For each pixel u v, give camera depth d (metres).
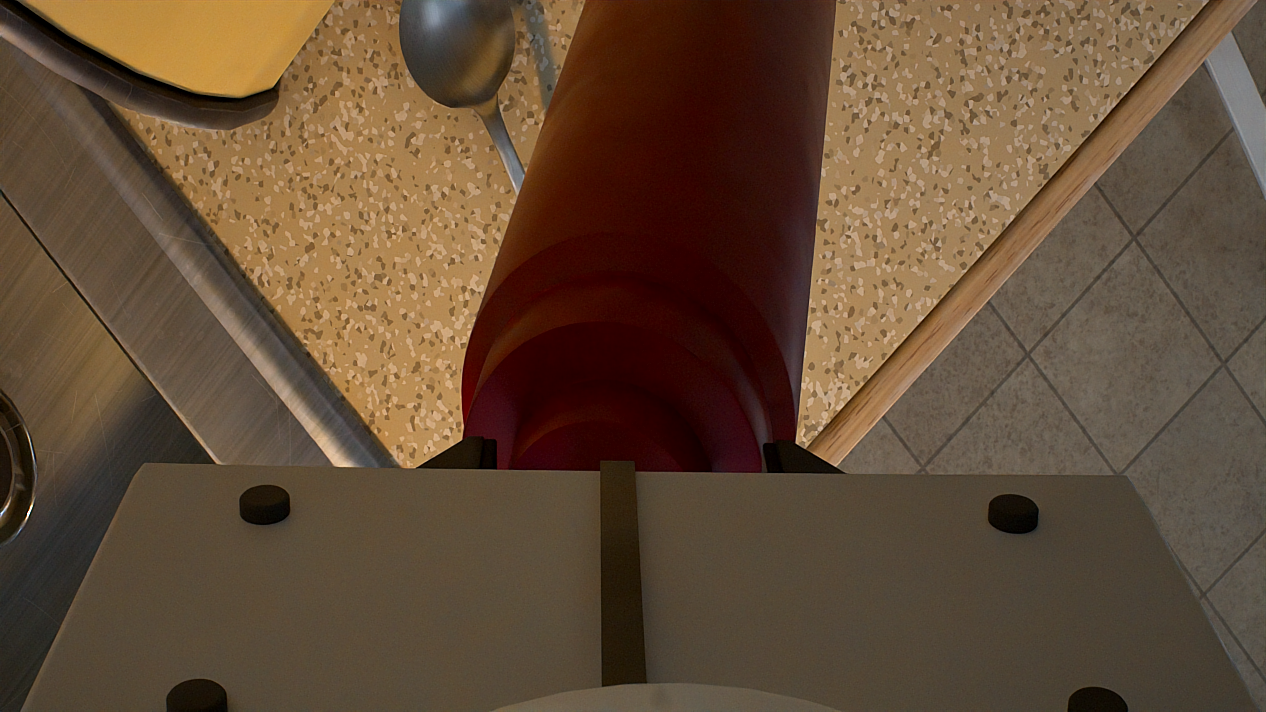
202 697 0.176
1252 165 1.445
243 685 0.182
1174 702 0.183
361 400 0.771
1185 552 1.646
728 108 0.323
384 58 0.739
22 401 0.950
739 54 0.340
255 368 0.770
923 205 0.732
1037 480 0.229
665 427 0.274
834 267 0.741
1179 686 0.186
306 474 0.225
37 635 0.979
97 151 0.755
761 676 0.187
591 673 0.186
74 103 0.751
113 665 0.184
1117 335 1.609
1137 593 0.203
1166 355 1.609
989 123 0.722
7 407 0.950
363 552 0.208
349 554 0.207
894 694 0.184
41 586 0.972
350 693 0.181
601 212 0.291
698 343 0.276
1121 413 1.624
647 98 0.320
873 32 0.719
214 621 0.193
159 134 0.755
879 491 0.225
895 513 0.220
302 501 0.218
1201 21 0.706
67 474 0.956
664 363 0.275
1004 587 0.204
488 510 0.218
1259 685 1.666
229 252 0.763
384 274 0.759
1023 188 0.727
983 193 0.728
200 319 0.768
